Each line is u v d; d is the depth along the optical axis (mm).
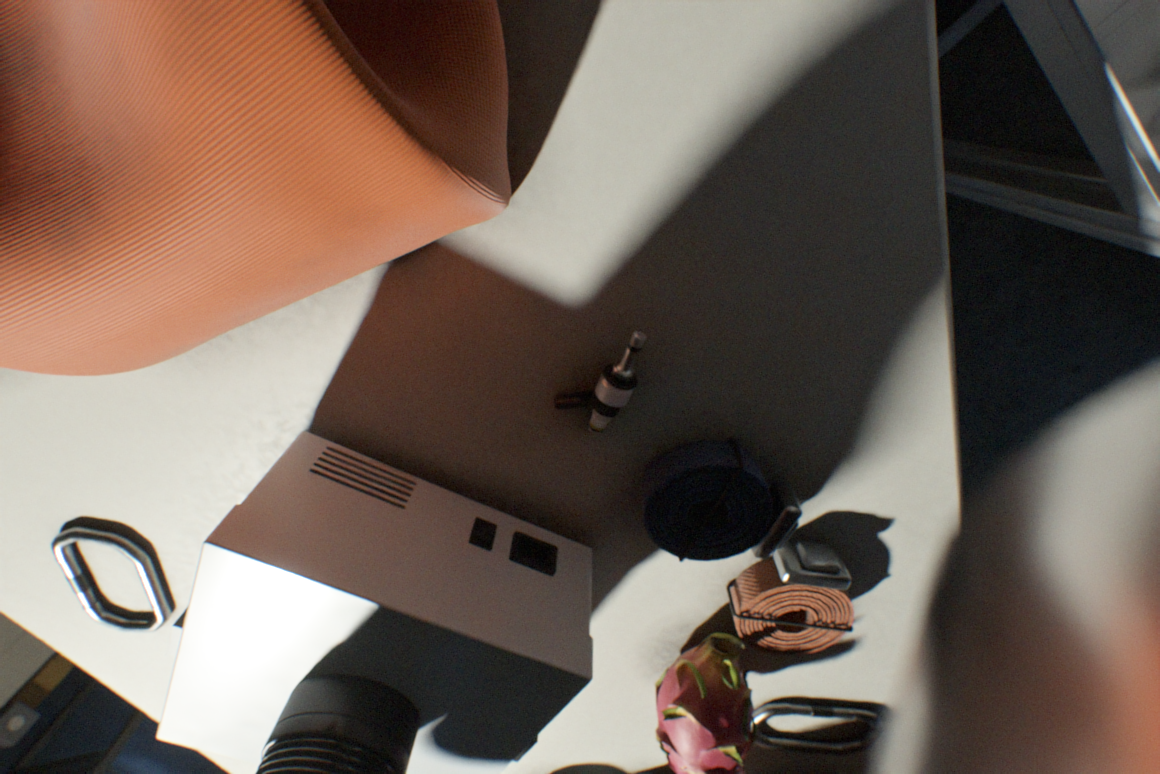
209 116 163
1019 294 1207
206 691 316
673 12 225
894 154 248
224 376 328
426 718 319
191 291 203
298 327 308
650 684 470
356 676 298
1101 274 1176
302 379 326
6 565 428
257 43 153
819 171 253
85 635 472
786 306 288
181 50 155
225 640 289
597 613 424
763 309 290
